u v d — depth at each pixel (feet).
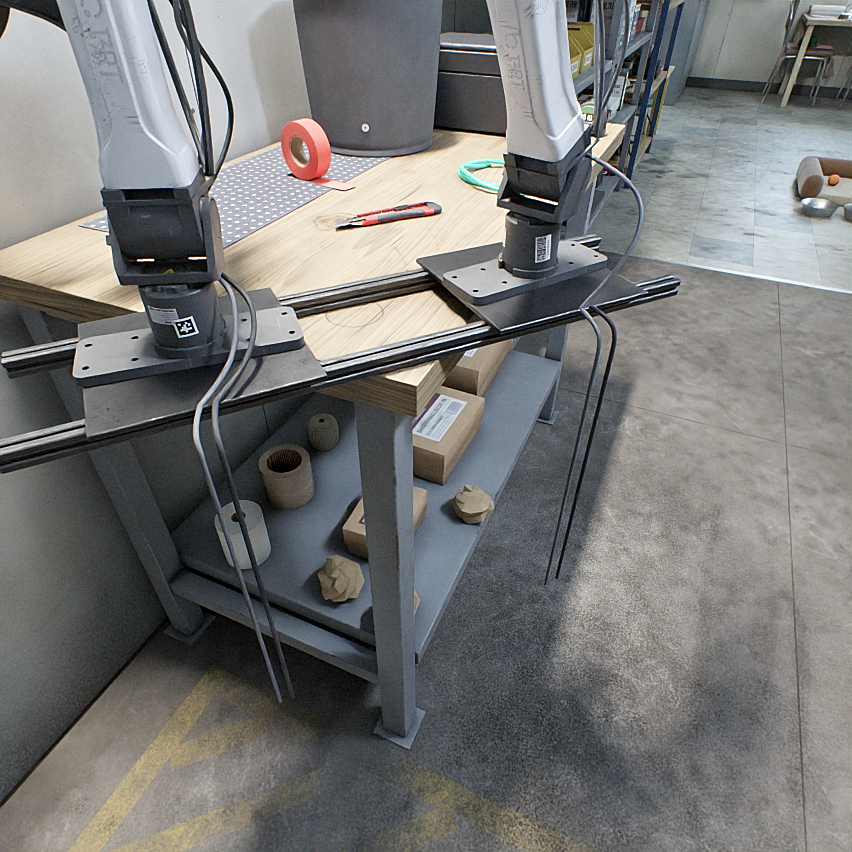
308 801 3.476
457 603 4.540
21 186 2.625
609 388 6.800
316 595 3.671
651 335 7.752
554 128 1.808
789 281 9.061
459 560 3.893
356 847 3.300
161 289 1.611
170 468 3.995
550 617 4.453
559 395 6.690
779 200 12.067
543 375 5.602
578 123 1.870
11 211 2.614
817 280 9.115
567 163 1.918
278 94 3.992
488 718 3.862
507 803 3.478
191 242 1.575
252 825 3.378
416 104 3.676
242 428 4.627
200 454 1.467
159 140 1.420
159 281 1.602
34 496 3.098
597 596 4.602
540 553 4.925
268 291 2.115
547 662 4.170
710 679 4.084
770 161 14.337
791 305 8.454
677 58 18.639
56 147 2.721
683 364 7.212
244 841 3.317
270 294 2.097
